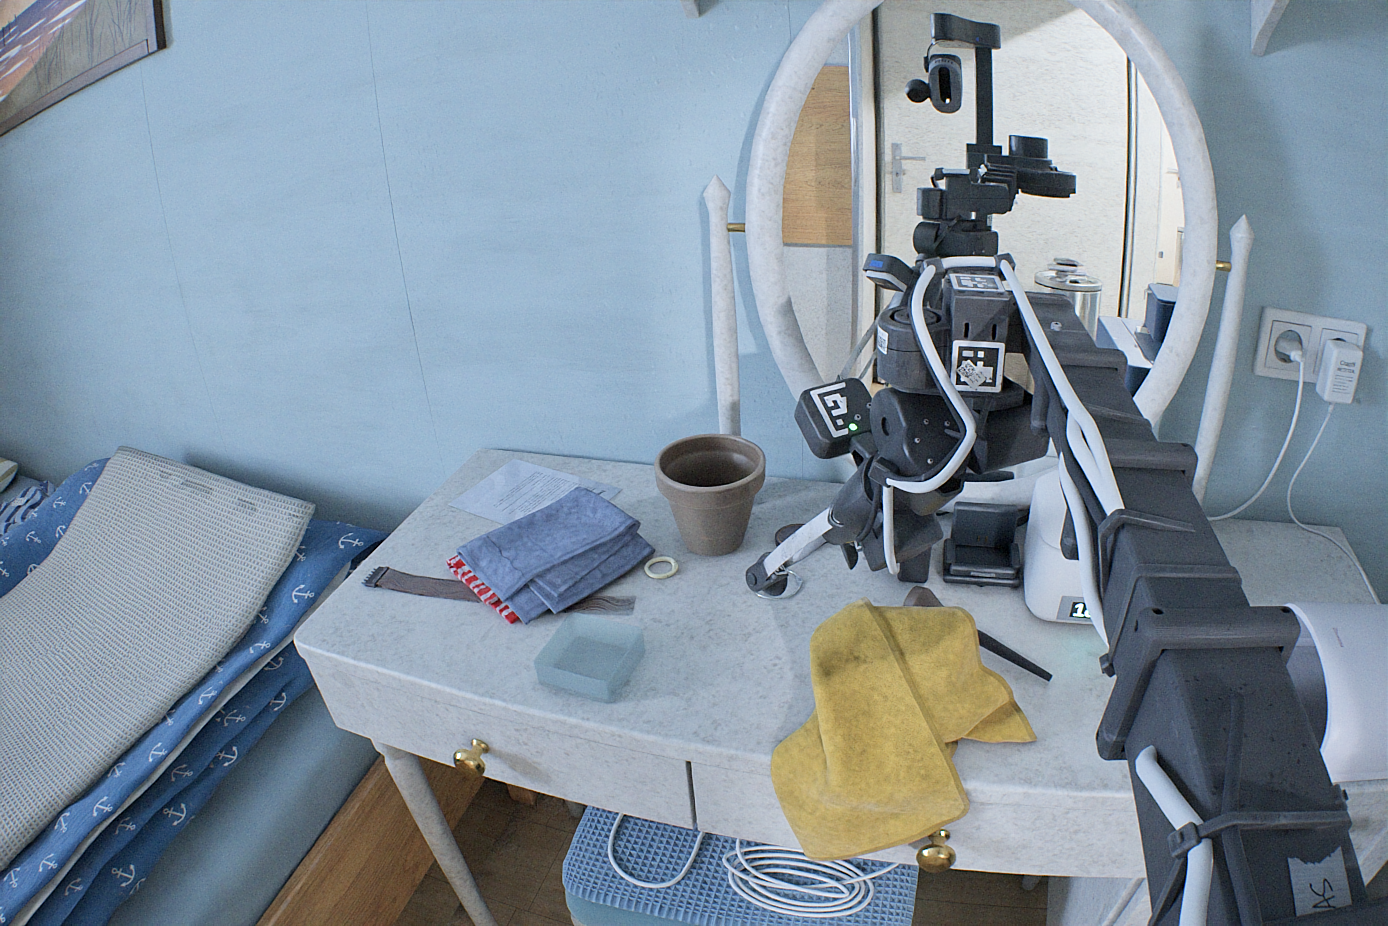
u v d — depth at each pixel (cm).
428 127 90.6
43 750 76.7
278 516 109.9
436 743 74.7
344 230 101.6
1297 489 76.8
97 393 142.1
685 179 84.9
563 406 104.0
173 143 103.9
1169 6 59.4
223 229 108.6
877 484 47.9
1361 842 47.5
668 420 100.2
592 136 85.5
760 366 92.9
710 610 76.3
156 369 130.1
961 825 58.0
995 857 58.9
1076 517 26.9
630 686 67.9
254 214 105.2
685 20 76.2
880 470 46.7
